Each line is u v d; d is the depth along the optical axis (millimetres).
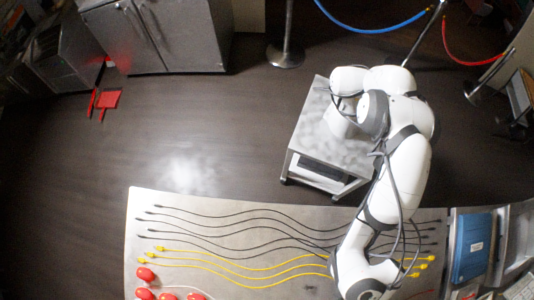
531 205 709
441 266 820
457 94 2001
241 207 903
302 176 1581
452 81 2040
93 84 1912
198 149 1861
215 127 1903
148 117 1934
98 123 1932
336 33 2141
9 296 1299
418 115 502
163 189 1786
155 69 1888
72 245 1648
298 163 1531
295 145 1136
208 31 1475
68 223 1698
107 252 1651
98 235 1684
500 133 1899
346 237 636
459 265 772
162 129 1905
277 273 843
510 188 1731
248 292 824
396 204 466
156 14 1291
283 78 2006
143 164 1834
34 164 1839
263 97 1962
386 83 572
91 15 1172
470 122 1923
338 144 1136
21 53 1135
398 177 462
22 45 1148
